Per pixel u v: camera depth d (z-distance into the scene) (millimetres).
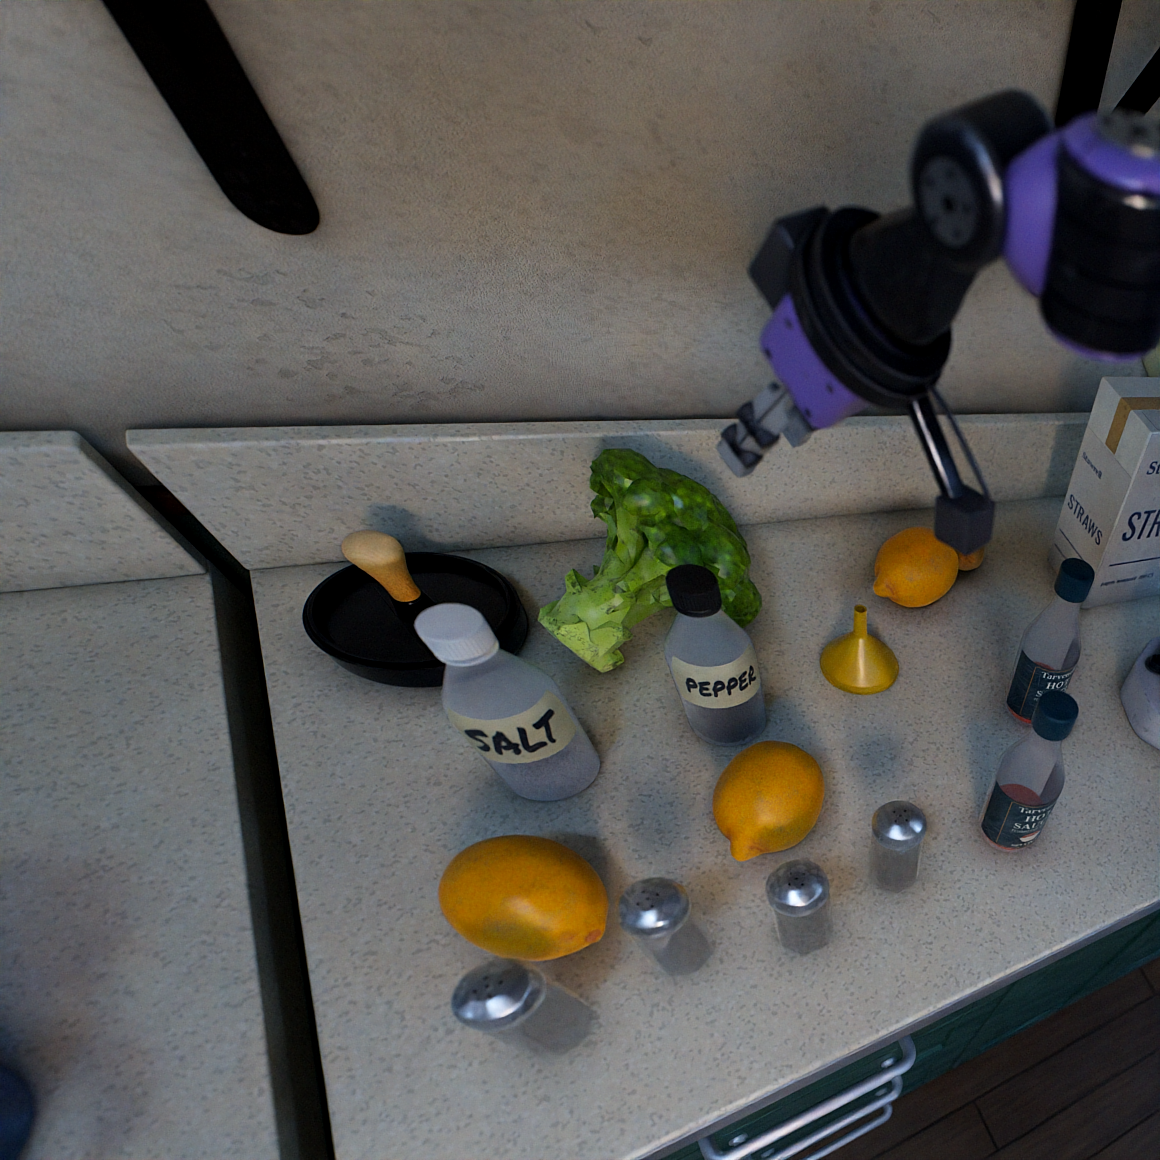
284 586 499
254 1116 350
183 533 492
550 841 414
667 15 406
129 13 321
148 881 387
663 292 516
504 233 448
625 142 441
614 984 429
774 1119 701
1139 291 211
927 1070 1051
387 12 359
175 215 378
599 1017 418
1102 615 758
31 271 370
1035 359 722
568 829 470
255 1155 343
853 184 519
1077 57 517
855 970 478
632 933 374
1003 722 635
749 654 480
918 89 492
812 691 590
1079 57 518
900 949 495
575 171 441
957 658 660
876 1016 466
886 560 624
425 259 440
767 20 428
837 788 548
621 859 470
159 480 464
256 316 424
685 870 479
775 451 620
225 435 437
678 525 495
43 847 381
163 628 459
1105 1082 1389
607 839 474
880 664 601
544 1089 391
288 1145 354
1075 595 513
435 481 508
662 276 508
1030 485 812
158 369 422
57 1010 349
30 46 319
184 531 491
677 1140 401
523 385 520
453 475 511
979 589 720
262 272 411
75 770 404
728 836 462
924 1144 1231
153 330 408
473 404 515
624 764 506
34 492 410
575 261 477
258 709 481
